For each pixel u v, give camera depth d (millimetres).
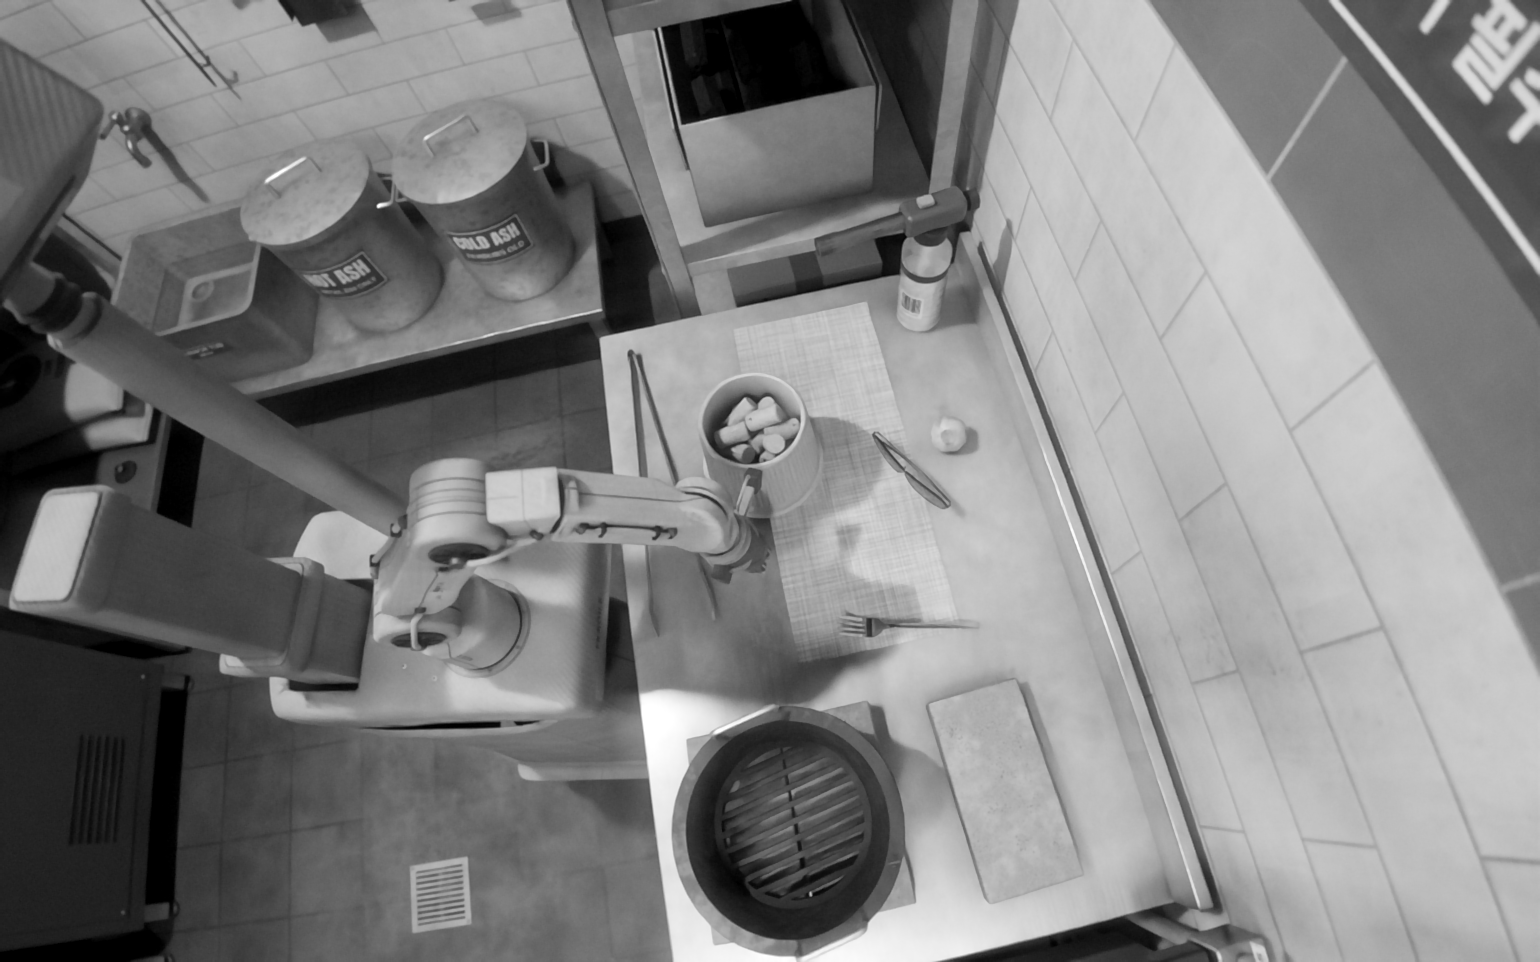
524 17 1575
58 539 545
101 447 1865
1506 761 362
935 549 951
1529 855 351
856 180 1067
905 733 867
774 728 771
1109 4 601
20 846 1261
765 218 1089
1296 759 563
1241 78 467
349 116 1693
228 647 703
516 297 1839
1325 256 433
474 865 1614
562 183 2032
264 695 1804
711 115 980
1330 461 467
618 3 701
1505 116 293
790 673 905
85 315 484
